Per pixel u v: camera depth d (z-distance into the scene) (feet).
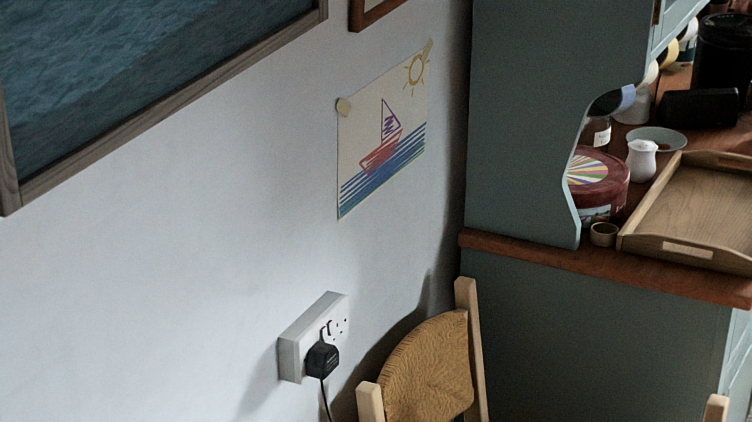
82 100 4.332
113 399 5.126
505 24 7.107
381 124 6.674
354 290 6.916
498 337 8.162
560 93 7.172
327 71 6.012
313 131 6.041
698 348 7.578
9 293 4.395
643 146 8.254
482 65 7.291
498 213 7.735
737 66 9.127
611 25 6.851
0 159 3.996
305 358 6.314
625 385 7.930
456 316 7.666
